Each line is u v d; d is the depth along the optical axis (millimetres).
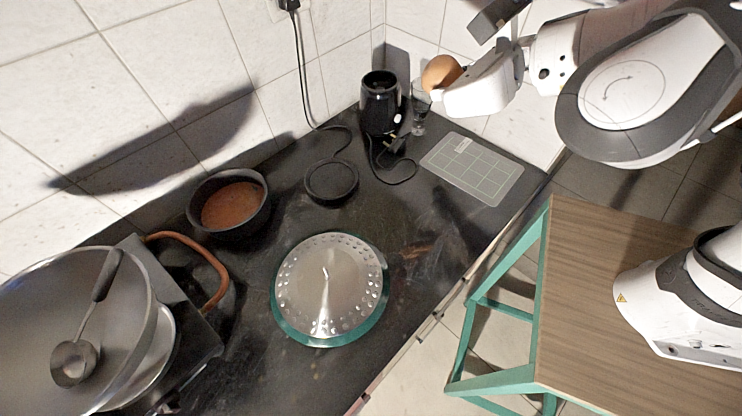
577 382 476
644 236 620
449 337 1346
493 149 832
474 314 1400
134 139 571
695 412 449
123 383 365
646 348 501
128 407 433
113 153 560
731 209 1682
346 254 585
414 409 1197
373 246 617
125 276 463
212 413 500
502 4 351
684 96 206
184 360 467
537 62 344
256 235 697
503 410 1074
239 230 657
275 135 816
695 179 1812
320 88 834
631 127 223
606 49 243
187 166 683
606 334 515
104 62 476
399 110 826
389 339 557
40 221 539
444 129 886
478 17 334
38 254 568
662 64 211
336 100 908
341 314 522
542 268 612
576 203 673
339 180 762
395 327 569
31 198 510
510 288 1465
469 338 1341
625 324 523
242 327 579
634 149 232
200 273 646
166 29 508
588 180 1835
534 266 1527
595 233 628
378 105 778
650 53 216
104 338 443
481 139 856
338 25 754
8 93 421
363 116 832
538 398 1204
